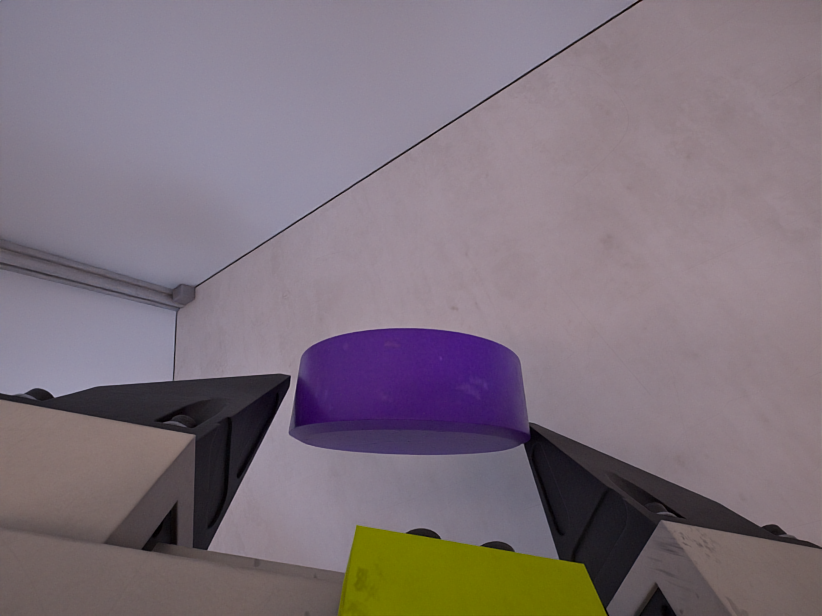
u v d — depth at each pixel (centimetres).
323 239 36.3
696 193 21.2
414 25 24.4
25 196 29.2
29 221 31.5
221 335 40.4
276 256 39.3
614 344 21.2
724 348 18.7
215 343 40.5
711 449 17.9
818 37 20.3
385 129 31.2
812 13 20.8
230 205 35.0
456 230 28.8
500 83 29.8
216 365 39.4
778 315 18.0
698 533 6.6
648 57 24.8
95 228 33.8
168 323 44.9
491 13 24.8
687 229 20.9
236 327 39.4
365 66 26.1
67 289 37.0
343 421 9.2
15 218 30.9
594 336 21.8
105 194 30.8
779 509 16.2
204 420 8.0
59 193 29.7
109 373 37.3
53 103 23.7
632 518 7.4
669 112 23.2
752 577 6.0
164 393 8.3
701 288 19.9
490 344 10.6
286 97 26.8
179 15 21.1
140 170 29.5
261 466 32.2
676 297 20.3
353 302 32.1
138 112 25.4
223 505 8.5
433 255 29.2
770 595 5.7
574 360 22.0
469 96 30.2
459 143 31.0
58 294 36.2
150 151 28.2
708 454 17.9
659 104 23.6
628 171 23.4
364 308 31.3
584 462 9.8
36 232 32.7
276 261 39.1
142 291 41.7
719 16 23.2
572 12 26.0
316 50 24.4
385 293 30.6
